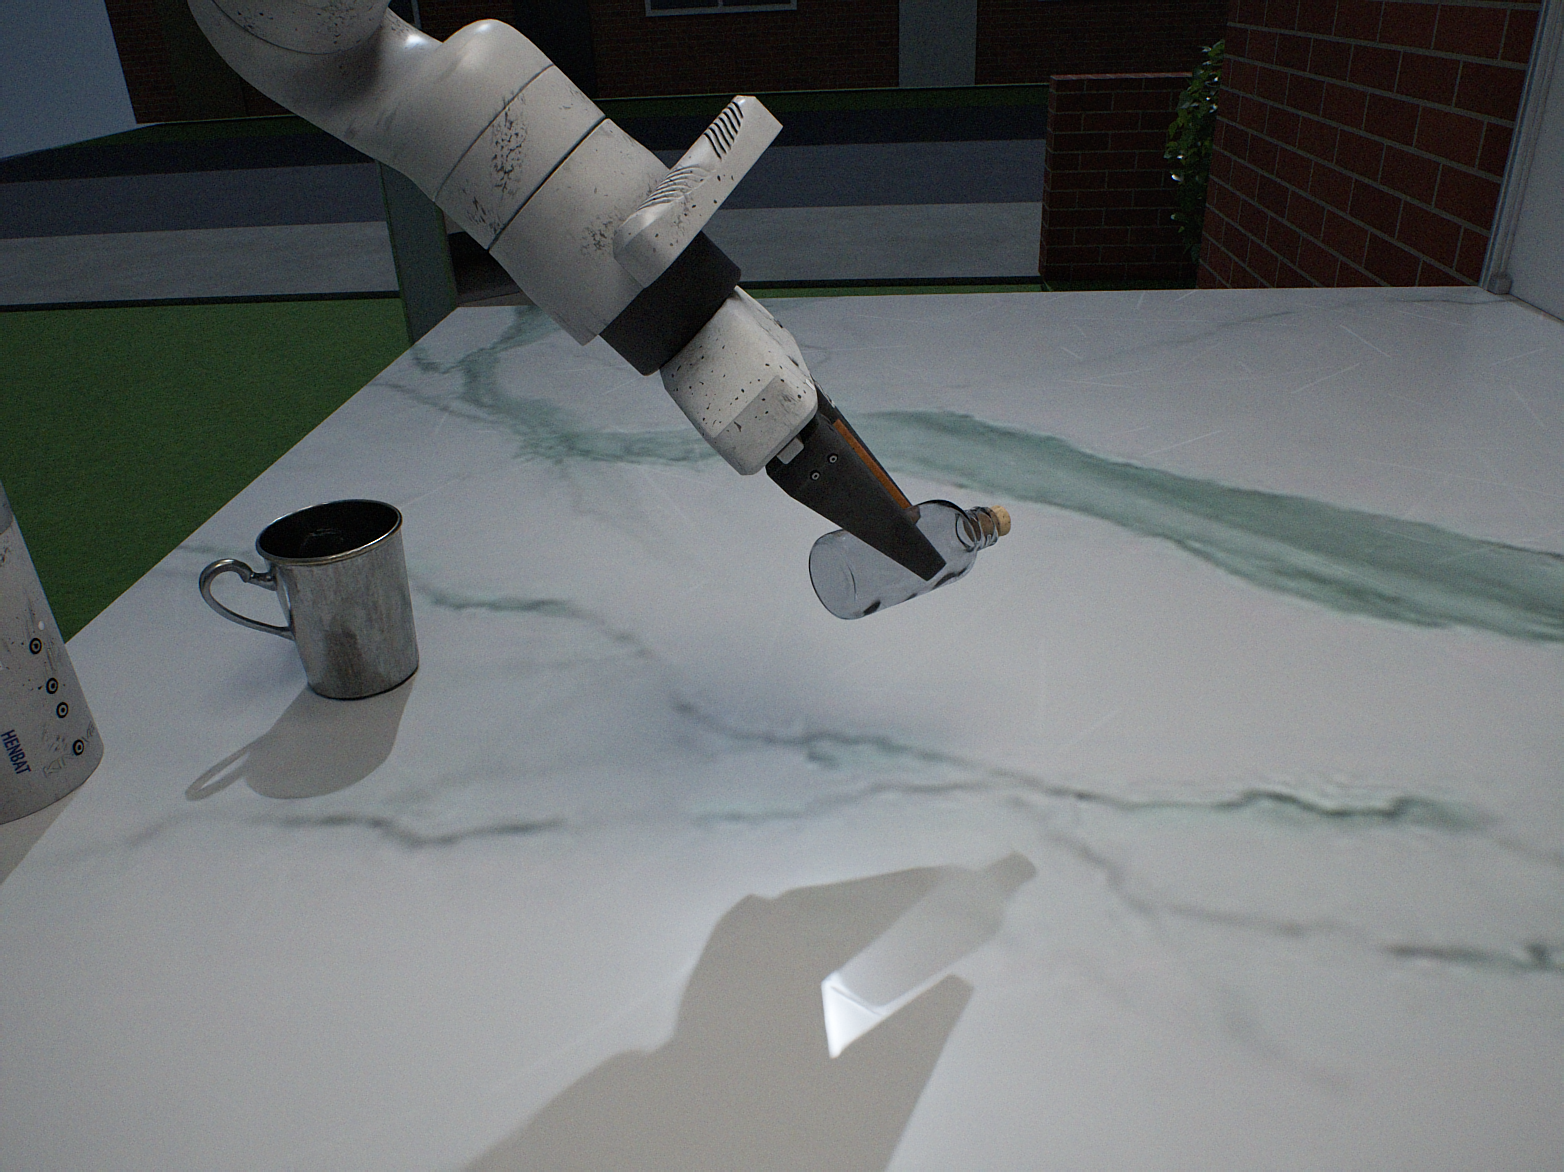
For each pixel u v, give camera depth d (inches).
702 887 19.66
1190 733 22.96
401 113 15.61
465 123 15.45
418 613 28.80
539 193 15.89
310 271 222.48
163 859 20.80
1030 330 48.89
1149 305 51.80
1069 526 31.67
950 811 21.17
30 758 21.78
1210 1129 15.07
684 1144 15.25
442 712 24.78
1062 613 27.45
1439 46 67.27
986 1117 15.42
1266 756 22.18
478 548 32.01
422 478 36.83
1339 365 43.24
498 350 49.60
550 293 16.74
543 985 17.84
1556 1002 16.55
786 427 16.05
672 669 25.96
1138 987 17.29
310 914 19.41
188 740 24.19
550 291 16.71
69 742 22.54
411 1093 16.12
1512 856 19.34
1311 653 25.39
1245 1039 16.33
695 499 34.39
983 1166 14.77
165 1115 15.88
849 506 17.32
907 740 23.19
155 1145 15.44
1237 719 23.31
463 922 19.13
